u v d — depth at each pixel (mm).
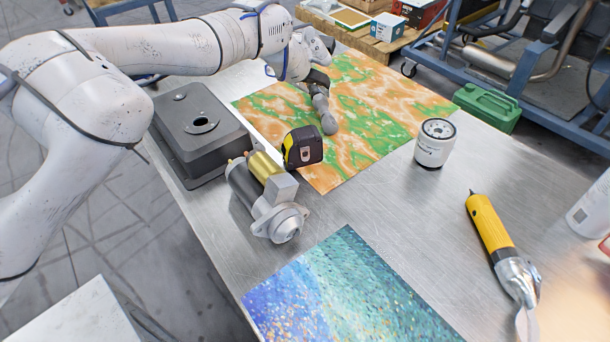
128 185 1875
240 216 664
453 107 859
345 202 675
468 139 779
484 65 1989
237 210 674
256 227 563
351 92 924
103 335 658
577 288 538
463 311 522
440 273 565
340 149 775
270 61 595
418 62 2272
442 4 2672
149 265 1537
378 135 801
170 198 1798
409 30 2685
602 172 1775
